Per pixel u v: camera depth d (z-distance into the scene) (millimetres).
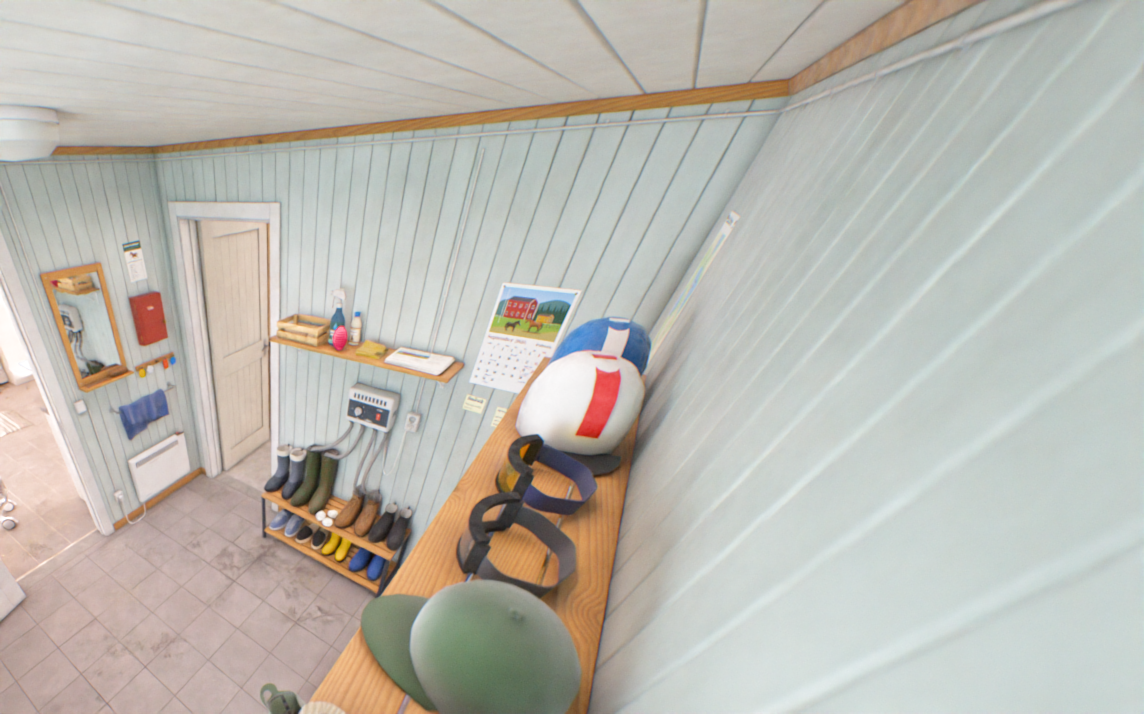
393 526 2572
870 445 251
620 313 1492
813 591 238
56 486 3971
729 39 633
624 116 1256
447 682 418
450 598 450
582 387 750
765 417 389
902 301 286
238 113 1193
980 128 296
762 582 283
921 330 256
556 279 1559
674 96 1170
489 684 389
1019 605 149
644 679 369
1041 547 151
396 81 835
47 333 2387
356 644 517
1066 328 178
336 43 553
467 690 400
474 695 397
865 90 560
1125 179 185
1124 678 119
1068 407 163
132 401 3058
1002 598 156
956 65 368
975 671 151
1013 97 279
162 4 397
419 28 508
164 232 2714
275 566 3066
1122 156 191
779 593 267
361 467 2429
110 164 2291
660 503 544
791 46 700
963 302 236
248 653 2524
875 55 591
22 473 4170
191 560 3147
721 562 342
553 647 391
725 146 1169
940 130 343
